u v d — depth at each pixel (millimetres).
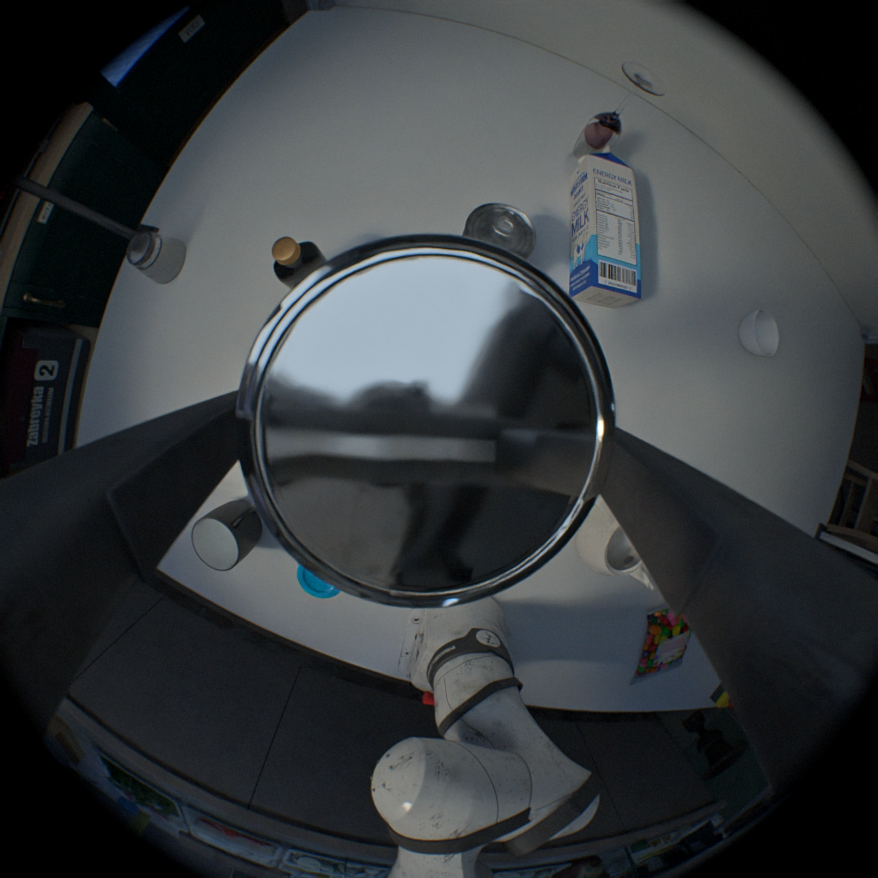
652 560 60
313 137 448
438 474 75
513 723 315
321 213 471
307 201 466
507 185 479
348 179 465
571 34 360
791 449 571
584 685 609
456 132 460
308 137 447
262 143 442
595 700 620
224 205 455
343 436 71
